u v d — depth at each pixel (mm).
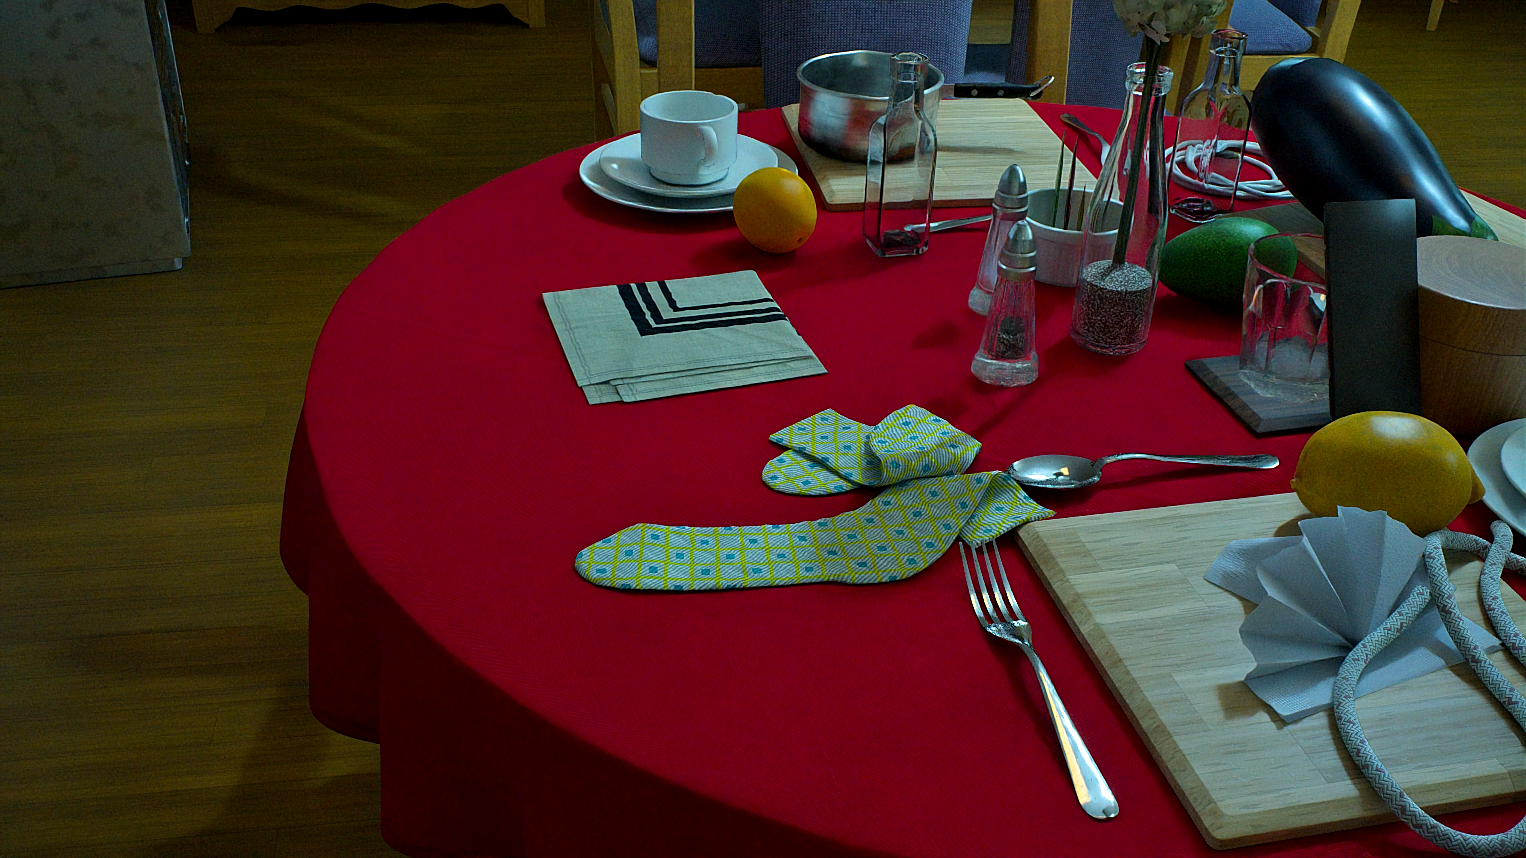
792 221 1167
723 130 1265
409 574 826
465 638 780
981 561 852
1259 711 729
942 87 1370
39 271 2780
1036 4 1636
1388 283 951
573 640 781
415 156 3443
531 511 882
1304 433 985
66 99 2648
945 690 756
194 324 2703
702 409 990
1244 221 1110
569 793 729
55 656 1913
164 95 3004
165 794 1713
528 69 4012
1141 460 950
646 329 1076
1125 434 977
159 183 2771
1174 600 804
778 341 1066
